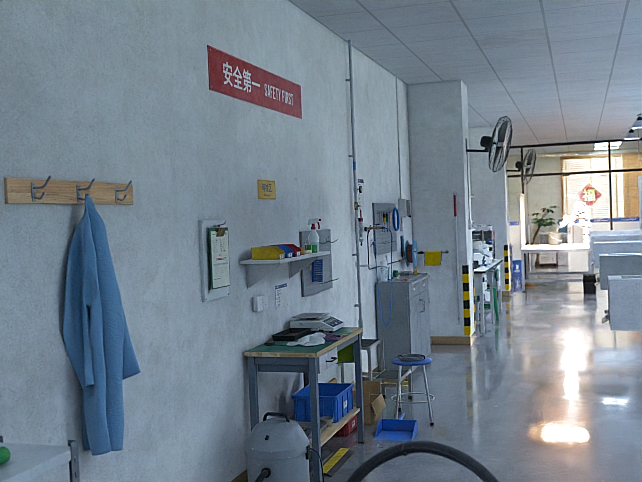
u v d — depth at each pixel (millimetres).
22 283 2828
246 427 4655
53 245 3000
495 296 11220
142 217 3616
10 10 2809
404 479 4637
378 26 6417
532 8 6037
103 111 3343
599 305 12463
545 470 4698
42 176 2951
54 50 3040
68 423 3056
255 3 4973
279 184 5281
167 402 3784
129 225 3510
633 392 6572
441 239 9282
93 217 3110
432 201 9296
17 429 2782
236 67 4653
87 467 3164
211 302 4263
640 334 9509
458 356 8531
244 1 4808
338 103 6642
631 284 4361
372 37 6804
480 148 14324
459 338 9256
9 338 2756
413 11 5986
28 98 2888
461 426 5737
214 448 4247
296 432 4217
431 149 9275
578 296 13844
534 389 6824
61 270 3042
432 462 4933
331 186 6387
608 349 8595
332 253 6361
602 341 9120
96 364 3033
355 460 5035
